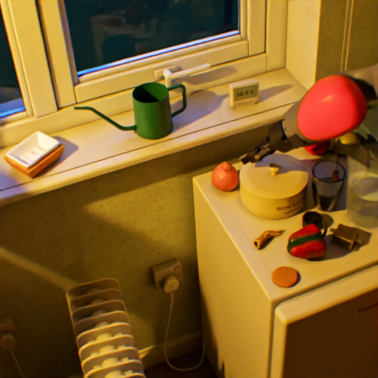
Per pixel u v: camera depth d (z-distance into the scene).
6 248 1.793
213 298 2.008
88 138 1.798
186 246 2.070
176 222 1.987
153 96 1.801
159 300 2.183
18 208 1.726
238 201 1.754
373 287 1.536
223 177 1.740
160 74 1.840
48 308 2.003
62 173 1.700
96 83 1.788
